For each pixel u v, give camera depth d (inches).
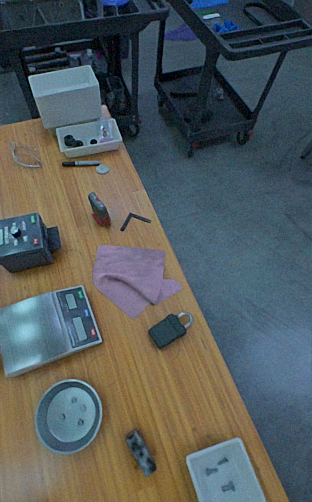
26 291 26.05
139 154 86.86
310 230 74.67
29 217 25.35
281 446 52.77
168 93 89.20
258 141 89.85
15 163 33.30
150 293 25.28
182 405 21.90
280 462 51.65
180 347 23.88
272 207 78.02
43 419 20.72
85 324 23.43
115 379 22.71
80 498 19.29
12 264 25.23
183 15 63.50
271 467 20.15
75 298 24.40
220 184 81.64
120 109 83.58
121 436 20.94
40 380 22.63
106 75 88.93
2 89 100.99
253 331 62.47
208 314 64.14
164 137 90.37
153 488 19.56
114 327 24.61
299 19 58.03
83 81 33.74
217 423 21.37
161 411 21.70
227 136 90.79
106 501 19.22
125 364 23.23
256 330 62.57
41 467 20.05
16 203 30.64
